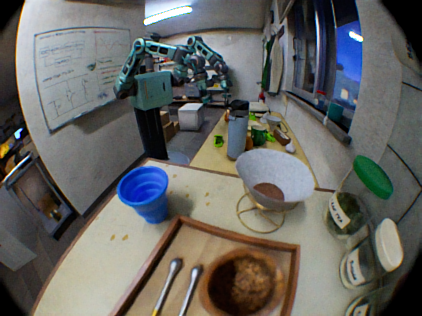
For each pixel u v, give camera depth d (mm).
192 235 189
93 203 1175
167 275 136
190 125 2723
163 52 510
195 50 822
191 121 2668
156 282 126
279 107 1346
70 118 818
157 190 231
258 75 3561
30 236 507
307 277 108
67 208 907
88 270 118
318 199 222
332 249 128
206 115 3560
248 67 3523
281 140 700
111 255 152
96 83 980
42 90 470
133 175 206
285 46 925
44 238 670
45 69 418
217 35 3182
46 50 336
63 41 442
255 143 701
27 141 1789
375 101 131
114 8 690
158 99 939
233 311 80
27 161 518
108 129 1296
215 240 181
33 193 1156
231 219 215
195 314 91
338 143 333
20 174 408
